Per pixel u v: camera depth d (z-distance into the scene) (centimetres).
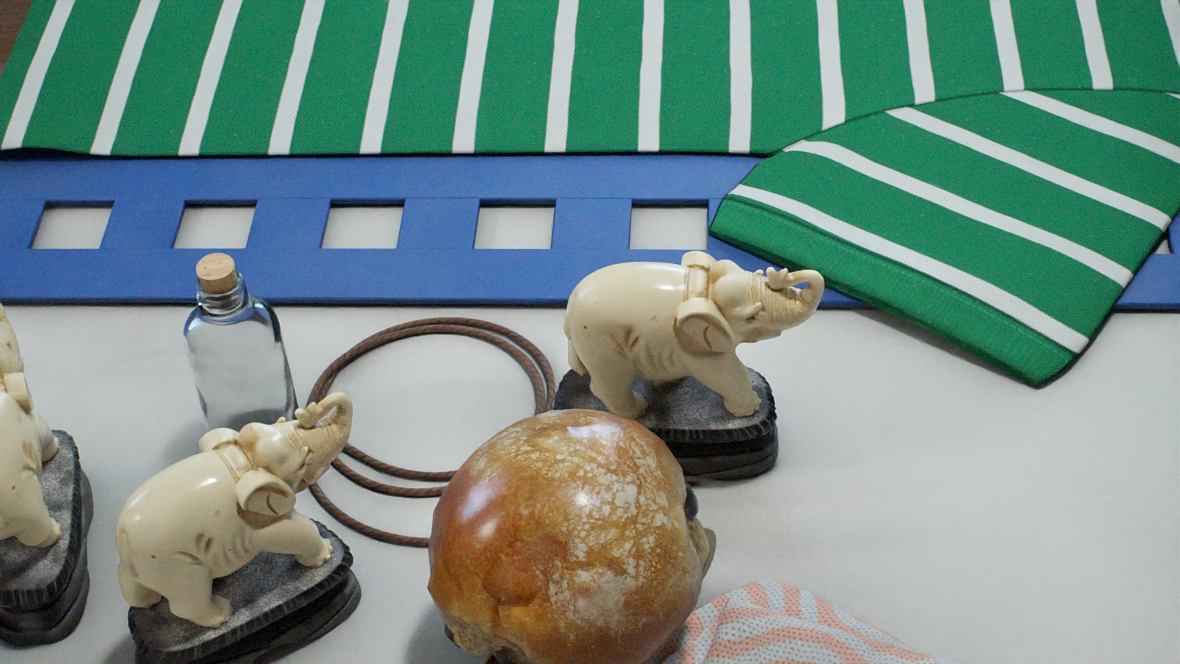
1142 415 84.9
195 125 99.2
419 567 80.7
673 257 91.8
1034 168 94.6
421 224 94.0
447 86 100.4
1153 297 88.9
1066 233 91.1
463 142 97.5
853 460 83.8
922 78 99.5
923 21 102.8
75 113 99.6
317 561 76.8
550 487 70.2
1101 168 94.4
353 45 103.1
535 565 70.1
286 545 75.1
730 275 78.1
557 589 69.9
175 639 74.9
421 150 97.4
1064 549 80.0
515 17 104.2
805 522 81.6
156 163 97.9
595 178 95.8
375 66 101.8
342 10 105.3
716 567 80.2
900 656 73.4
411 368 88.4
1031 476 82.8
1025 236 91.0
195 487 71.9
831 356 88.0
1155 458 83.2
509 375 87.9
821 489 82.8
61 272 92.7
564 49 102.2
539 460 71.1
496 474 71.4
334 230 94.8
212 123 99.2
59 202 96.4
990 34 101.9
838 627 76.3
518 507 70.2
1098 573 79.1
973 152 95.5
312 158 97.6
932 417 85.3
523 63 101.5
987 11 103.3
